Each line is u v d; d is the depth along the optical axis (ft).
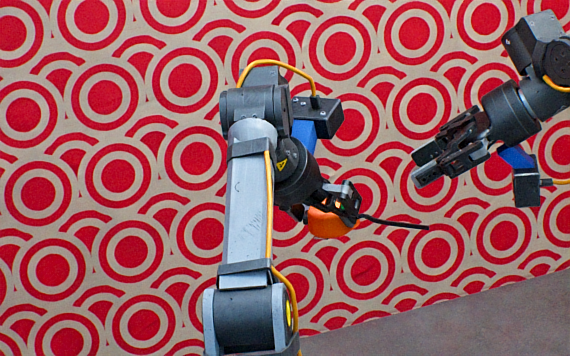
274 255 7.822
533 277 8.350
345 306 8.034
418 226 6.359
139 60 7.308
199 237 7.664
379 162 7.858
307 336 8.013
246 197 5.312
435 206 8.032
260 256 5.129
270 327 4.998
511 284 8.302
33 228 7.379
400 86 7.774
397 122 7.826
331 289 7.979
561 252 8.361
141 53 7.301
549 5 7.909
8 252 7.373
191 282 7.720
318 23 7.539
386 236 7.992
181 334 7.785
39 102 7.212
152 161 7.473
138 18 7.248
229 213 5.277
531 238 8.274
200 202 7.613
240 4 7.386
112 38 7.236
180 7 7.297
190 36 7.354
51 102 7.231
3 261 7.378
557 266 8.379
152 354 7.766
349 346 7.839
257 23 7.441
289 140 5.881
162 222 7.580
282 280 5.098
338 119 6.211
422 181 6.208
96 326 7.626
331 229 6.342
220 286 5.070
